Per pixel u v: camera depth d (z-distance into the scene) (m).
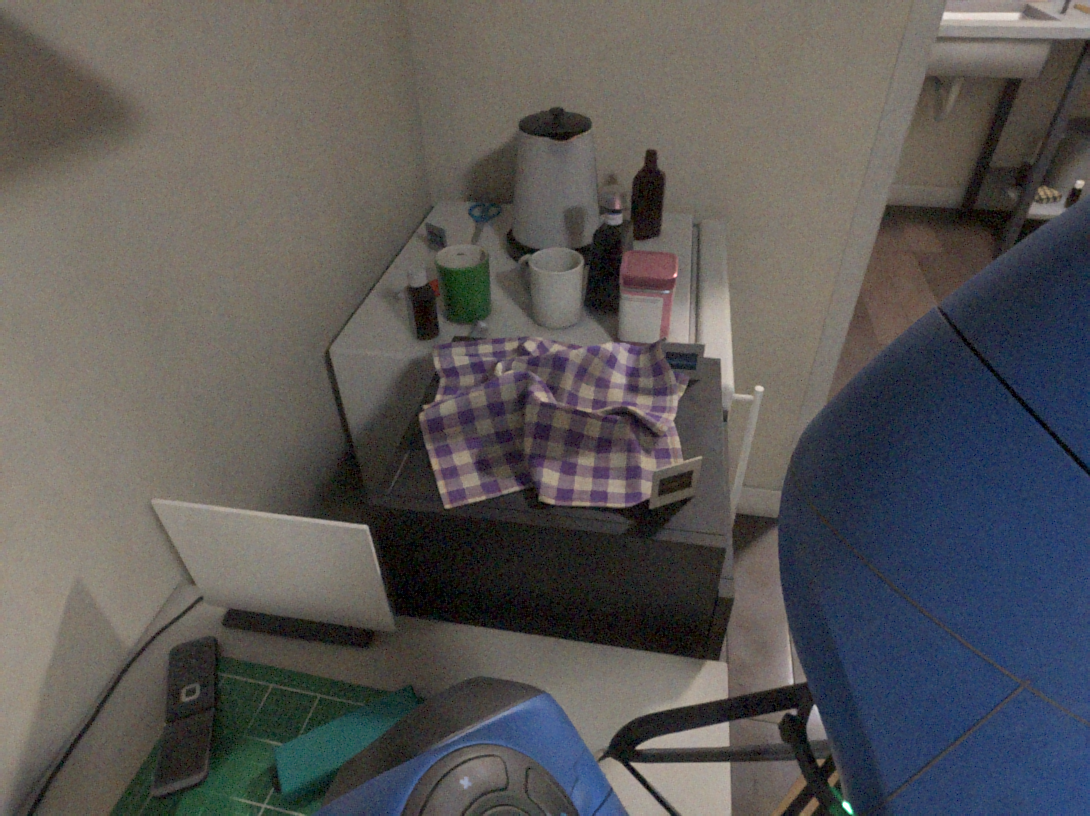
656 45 1.207
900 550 0.152
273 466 0.945
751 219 1.371
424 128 1.369
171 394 0.731
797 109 1.232
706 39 1.188
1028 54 2.522
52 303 0.577
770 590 1.676
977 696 0.146
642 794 0.591
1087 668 0.135
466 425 0.740
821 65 1.182
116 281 0.642
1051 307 0.141
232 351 0.829
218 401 0.811
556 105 1.299
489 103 1.317
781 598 1.658
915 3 1.106
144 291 0.678
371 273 1.201
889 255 3.015
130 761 0.619
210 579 0.703
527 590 0.710
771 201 1.342
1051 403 0.135
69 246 0.588
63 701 0.629
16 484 0.560
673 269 0.929
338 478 1.150
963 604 0.144
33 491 0.577
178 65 0.694
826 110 1.225
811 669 0.178
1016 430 0.138
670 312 0.951
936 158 3.276
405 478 0.694
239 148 0.804
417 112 1.340
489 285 1.035
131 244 0.656
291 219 0.930
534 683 0.671
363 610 0.689
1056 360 0.136
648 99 1.264
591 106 1.289
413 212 1.370
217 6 0.743
